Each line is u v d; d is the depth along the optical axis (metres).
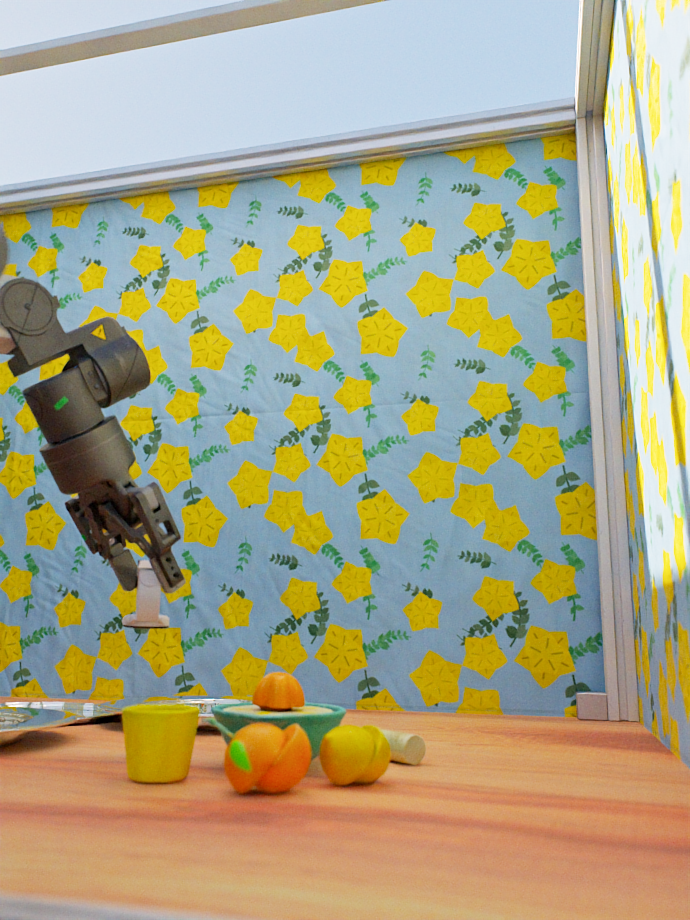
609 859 0.416
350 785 0.612
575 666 1.161
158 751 0.604
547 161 1.314
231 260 1.435
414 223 1.356
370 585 1.261
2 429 1.497
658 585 0.856
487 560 1.221
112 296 1.487
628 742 0.880
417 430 1.287
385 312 1.339
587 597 1.174
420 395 1.297
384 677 1.229
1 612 1.425
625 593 1.124
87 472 0.717
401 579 1.250
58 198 1.526
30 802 0.538
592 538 1.187
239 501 1.345
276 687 0.692
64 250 1.535
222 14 1.121
